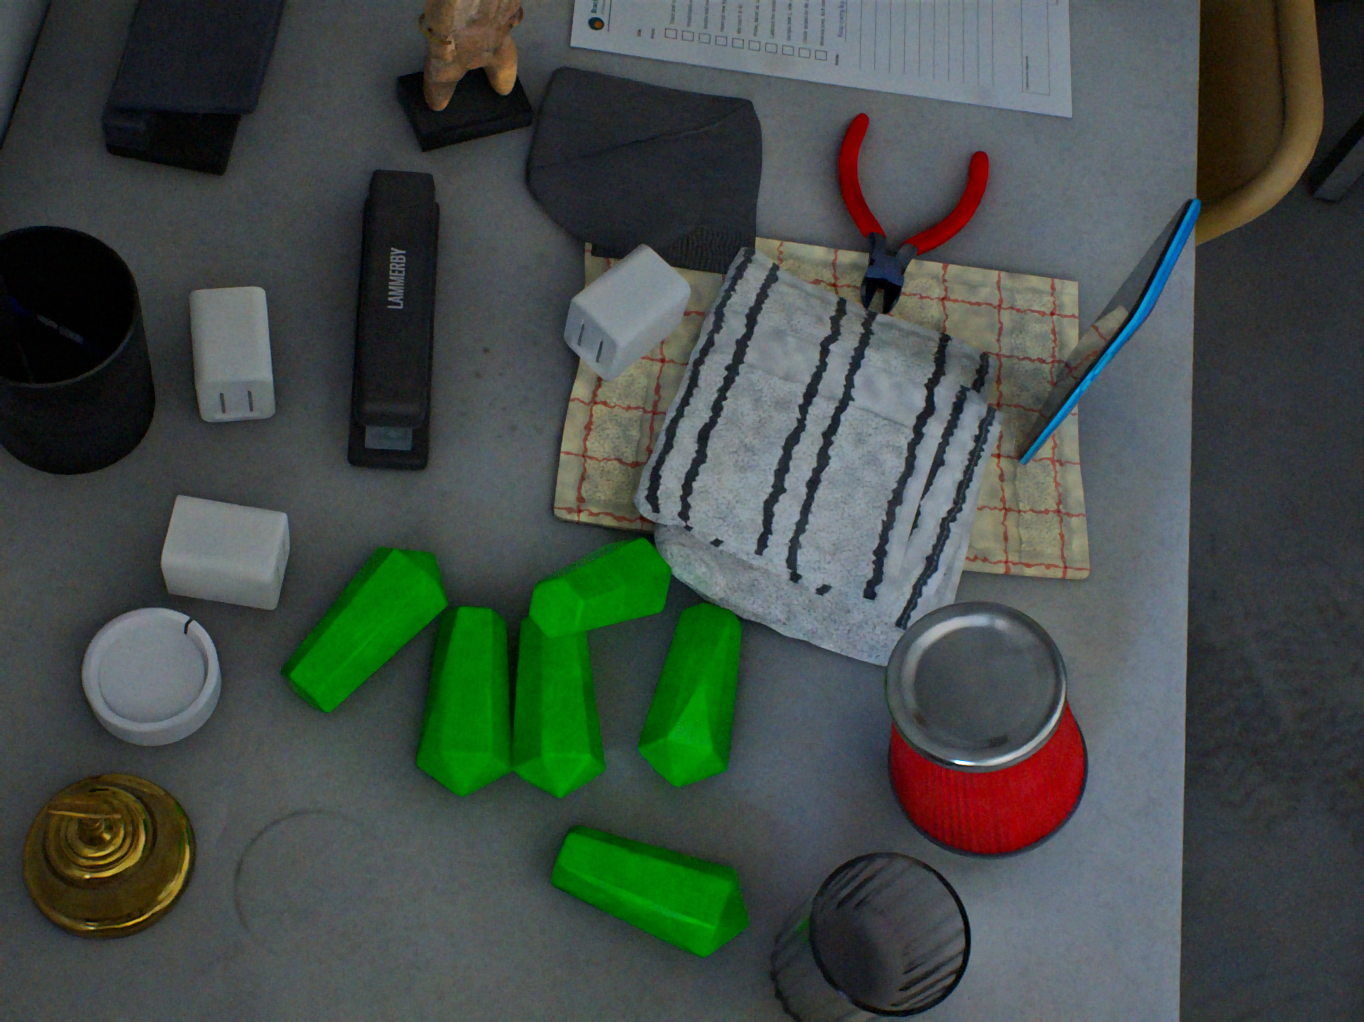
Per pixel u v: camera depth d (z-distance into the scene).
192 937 0.810
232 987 0.805
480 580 0.894
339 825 0.838
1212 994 1.689
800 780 0.877
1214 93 1.215
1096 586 0.939
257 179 0.963
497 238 0.969
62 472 0.880
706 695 0.852
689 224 0.978
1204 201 1.194
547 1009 0.820
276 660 0.864
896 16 1.062
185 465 0.895
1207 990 1.690
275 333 0.930
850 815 0.874
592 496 0.914
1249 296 1.995
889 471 0.909
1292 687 1.821
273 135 0.974
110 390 0.826
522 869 0.842
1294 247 2.029
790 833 0.866
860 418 0.918
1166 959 0.868
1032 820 0.817
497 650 0.856
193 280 0.935
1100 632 0.929
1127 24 1.084
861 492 0.902
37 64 0.971
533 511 0.912
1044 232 1.019
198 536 0.834
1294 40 1.167
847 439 0.913
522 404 0.933
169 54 0.930
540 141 0.987
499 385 0.936
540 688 0.843
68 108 0.963
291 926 0.818
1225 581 1.857
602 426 0.930
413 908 0.829
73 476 0.885
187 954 0.807
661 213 0.979
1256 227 2.032
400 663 0.872
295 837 0.834
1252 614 1.846
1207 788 1.767
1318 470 1.922
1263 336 1.978
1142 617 0.935
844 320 0.954
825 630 0.893
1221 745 1.786
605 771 0.865
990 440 0.935
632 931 0.838
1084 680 0.917
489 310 0.952
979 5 1.073
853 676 0.901
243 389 0.877
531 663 0.855
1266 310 1.991
